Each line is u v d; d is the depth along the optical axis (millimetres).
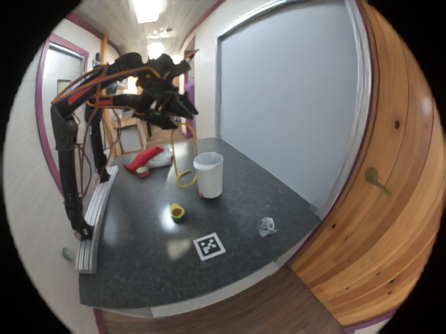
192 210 509
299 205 529
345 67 232
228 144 1118
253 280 663
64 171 191
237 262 336
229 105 971
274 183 668
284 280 799
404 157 172
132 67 217
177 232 418
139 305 185
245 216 490
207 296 571
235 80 812
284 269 886
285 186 646
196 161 532
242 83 758
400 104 132
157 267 301
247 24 497
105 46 928
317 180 482
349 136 294
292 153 579
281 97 541
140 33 1322
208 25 1111
